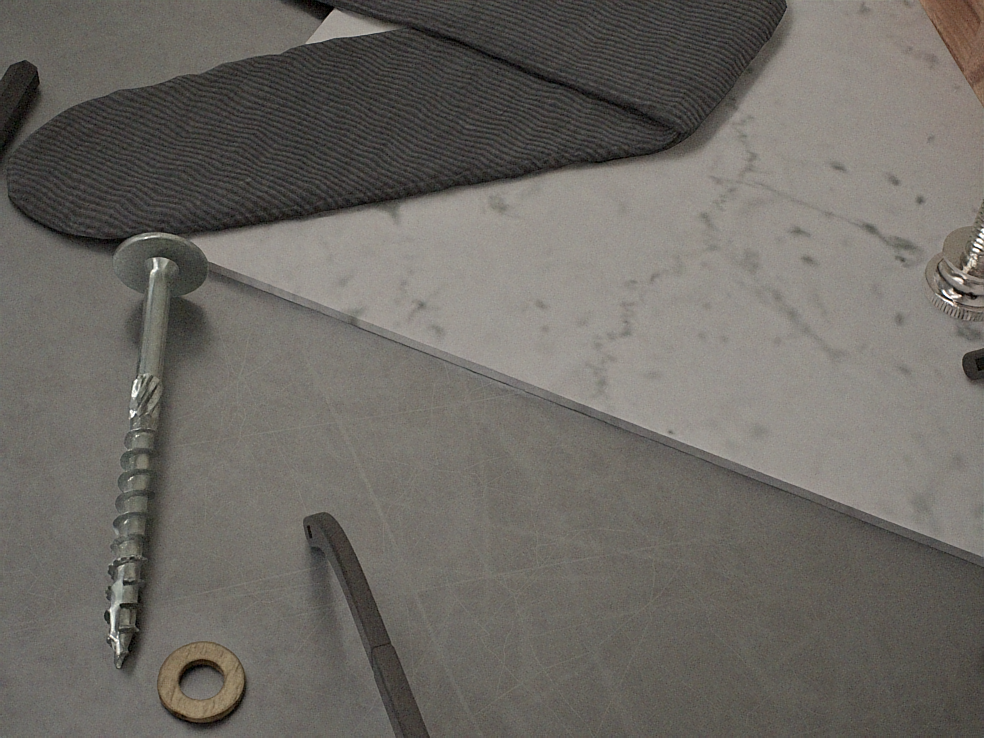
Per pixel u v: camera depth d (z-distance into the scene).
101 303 0.370
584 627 0.316
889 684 0.307
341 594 0.321
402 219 0.382
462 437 0.345
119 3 0.438
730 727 0.302
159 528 0.331
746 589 0.321
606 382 0.350
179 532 0.330
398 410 0.350
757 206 0.383
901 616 0.317
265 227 0.380
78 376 0.356
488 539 0.329
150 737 0.302
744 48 0.406
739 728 0.302
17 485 0.338
